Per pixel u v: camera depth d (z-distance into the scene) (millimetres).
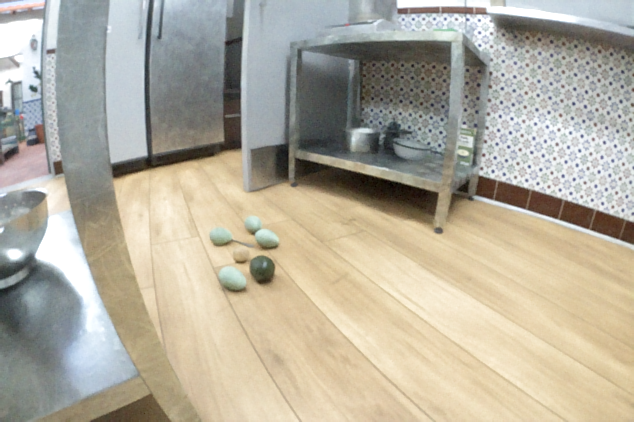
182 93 1841
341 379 485
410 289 759
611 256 824
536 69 1061
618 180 885
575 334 497
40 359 201
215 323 611
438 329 604
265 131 1430
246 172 1416
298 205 1321
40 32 3721
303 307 689
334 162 1343
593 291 640
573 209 1095
